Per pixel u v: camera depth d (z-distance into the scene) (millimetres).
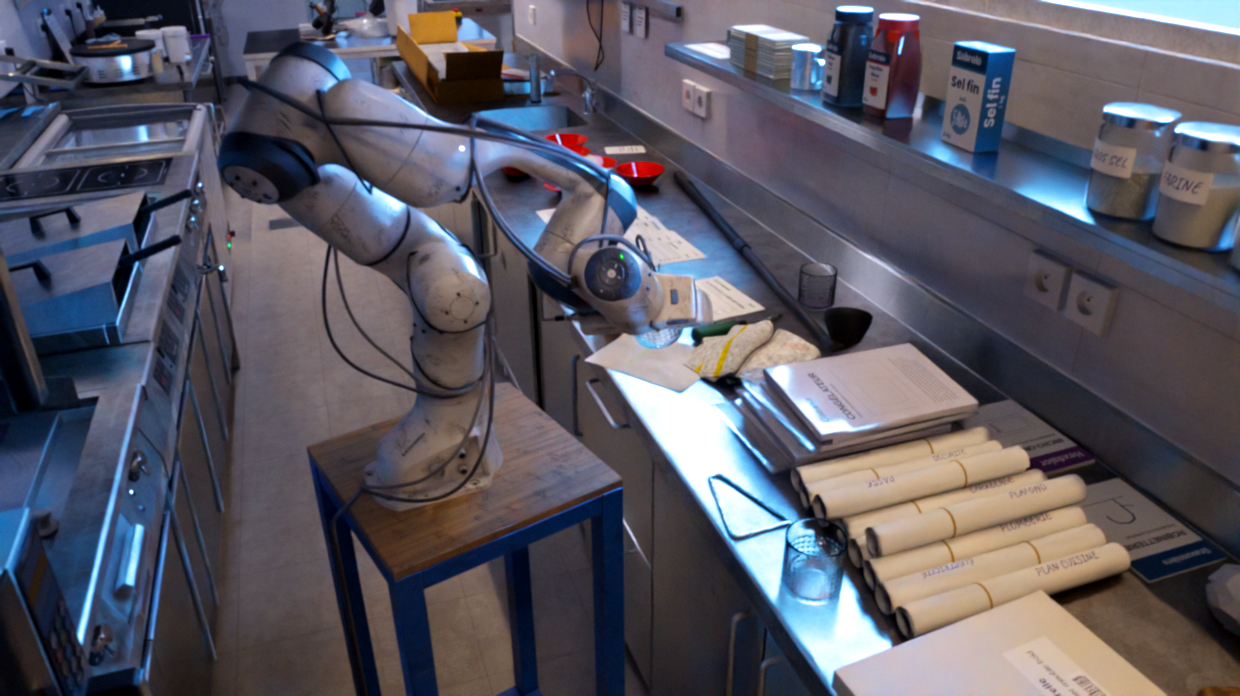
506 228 1052
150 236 2479
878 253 2099
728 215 2660
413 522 1370
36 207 2823
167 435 1963
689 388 1769
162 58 4602
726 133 2759
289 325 4084
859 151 2106
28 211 2810
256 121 1058
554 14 4322
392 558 1298
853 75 1857
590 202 1195
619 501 1483
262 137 1048
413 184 1088
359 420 3367
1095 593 1254
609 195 1192
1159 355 1410
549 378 2805
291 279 4552
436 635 2409
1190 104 1291
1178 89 1305
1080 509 1354
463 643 2383
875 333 1974
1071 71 1486
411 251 1335
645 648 2010
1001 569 1252
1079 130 1491
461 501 1416
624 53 3494
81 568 1313
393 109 1066
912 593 1209
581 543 2740
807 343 1804
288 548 2724
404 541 1331
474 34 6190
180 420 2253
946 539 1298
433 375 1377
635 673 2290
